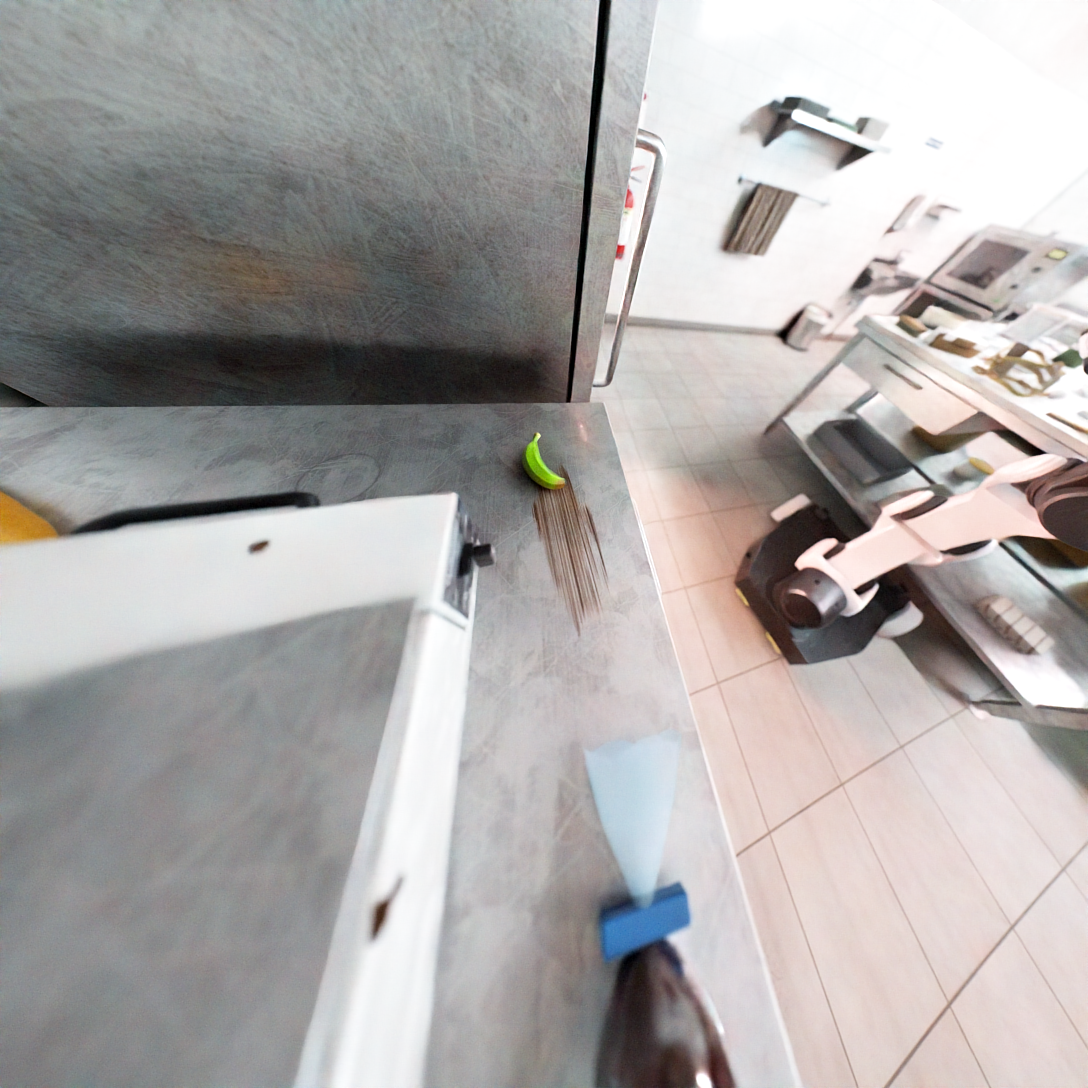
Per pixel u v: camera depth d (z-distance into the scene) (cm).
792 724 97.7
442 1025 16.7
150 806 11.5
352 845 11.6
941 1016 71.9
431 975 16.4
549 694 25.3
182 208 29.1
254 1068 9.4
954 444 190.3
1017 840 93.8
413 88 26.6
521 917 18.9
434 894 16.6
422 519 20.2
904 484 165.9
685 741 25.4
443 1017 16.8
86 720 12.4
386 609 16.1
